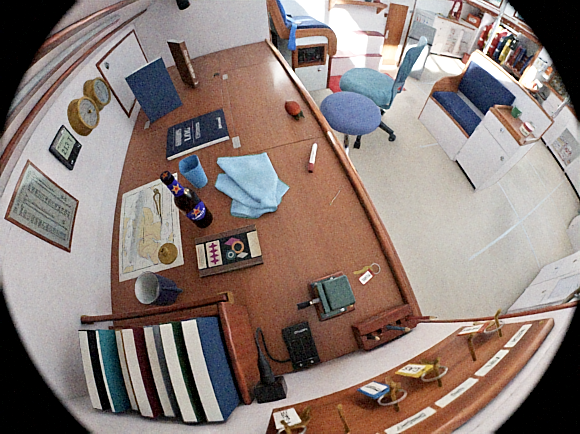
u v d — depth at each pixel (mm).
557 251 1192
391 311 418
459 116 1488
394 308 440
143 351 250
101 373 216
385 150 1799
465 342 186
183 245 563
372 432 108
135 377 214
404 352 292
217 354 271
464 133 1475
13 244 191
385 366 269
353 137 1876
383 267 518
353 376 279
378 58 2280
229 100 866
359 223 578
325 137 732
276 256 544
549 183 1619
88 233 464
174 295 479
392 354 309
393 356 297
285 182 647
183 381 213
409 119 2015
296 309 481
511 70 2390
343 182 641
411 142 1850
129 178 690
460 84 1585
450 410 88
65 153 383
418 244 1390
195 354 233
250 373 320
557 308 101
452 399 100
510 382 77
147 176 687
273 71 978
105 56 555
